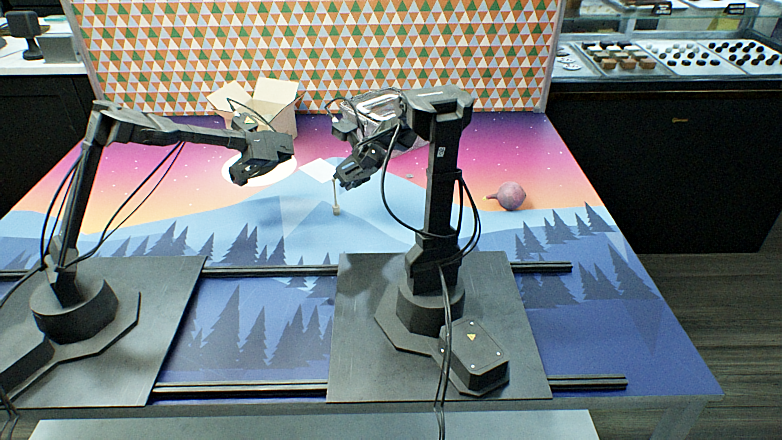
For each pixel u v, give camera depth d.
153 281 1.064
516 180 1.429
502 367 0.833
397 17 1.608
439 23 1.622
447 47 1.668
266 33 1.631
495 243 1.201
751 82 1.832
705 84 1.834
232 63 1.687
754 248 2.308
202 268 1.102
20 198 2.131
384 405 0.867
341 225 1.262
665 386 0.879
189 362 0.927
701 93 1.848
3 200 2.119
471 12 1.603
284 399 0.863
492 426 1.387
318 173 1.465
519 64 1.706
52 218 1.294
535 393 0.840
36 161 2.026
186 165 1.508
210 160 1.532
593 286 1.081
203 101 1.766
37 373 0.867
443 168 0.765
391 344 0.925
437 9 1.596
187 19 1.601
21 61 1.797
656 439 1.005
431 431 1.376
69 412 0.864
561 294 1.062
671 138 1.964
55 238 0.887
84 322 0.909
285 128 1.577
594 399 0.868
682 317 2.007
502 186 1.291
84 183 0.841
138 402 0.830
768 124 1.934
